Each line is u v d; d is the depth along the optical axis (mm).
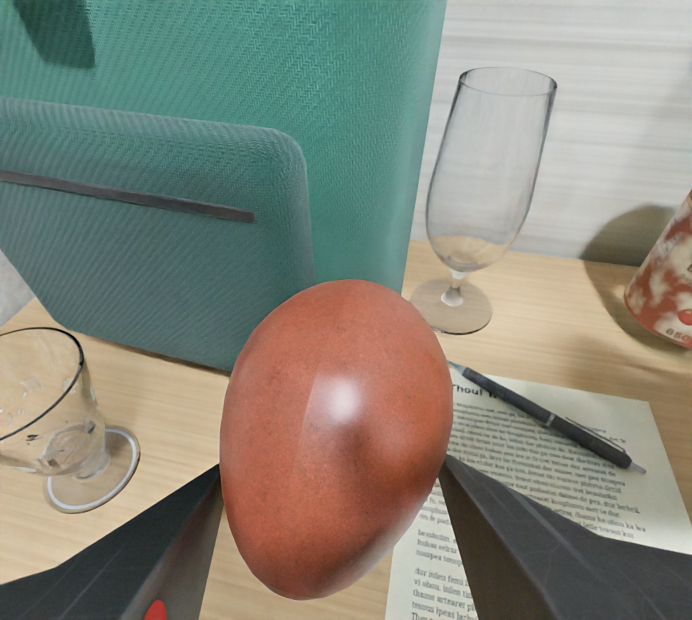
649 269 310
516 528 72
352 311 92
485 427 281
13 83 194
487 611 77
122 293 232
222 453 92
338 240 210
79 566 65
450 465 101
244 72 160
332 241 210
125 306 240
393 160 191
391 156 188
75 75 182
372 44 150
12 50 182
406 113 180
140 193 173
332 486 78
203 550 86
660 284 299
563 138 354
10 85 196
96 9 159
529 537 69
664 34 293
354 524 79
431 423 88
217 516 97
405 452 83
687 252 276
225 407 95
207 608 209
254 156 152
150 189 171
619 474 258
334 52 148
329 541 79
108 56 171
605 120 338
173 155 159
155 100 179
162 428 280
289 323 92
